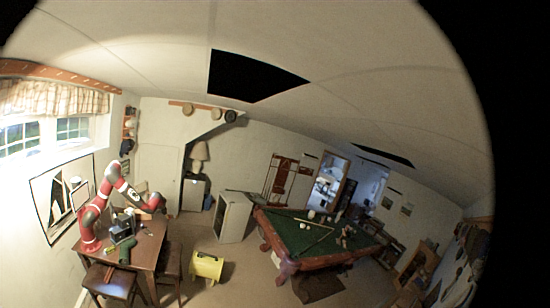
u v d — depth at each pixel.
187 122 2.515
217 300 1.683
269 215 2.515
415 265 1.455
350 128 1.306
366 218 3.433
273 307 1.672
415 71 0.144
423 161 0.766
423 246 1.385
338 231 2.386
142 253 1.125
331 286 2.029
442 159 0.408
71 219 1.007
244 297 1.788
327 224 2.583
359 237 2.273
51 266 0.648
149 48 0.556
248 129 3.624
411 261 1.665
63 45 0.241
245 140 3.721
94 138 1.510
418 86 0.186
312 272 2.324
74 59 0.434
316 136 3.118
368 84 0.422
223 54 0.628
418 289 0.637
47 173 0.663
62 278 0.754
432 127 0.291
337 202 4.962
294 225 2.345
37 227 0.559
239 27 0.374
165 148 2.627
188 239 2.681
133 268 1.045
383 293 1.687
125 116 1.788
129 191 0.951
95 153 1.345
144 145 2.537
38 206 0.579
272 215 2.535
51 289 0.564
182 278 1.822
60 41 0.197
